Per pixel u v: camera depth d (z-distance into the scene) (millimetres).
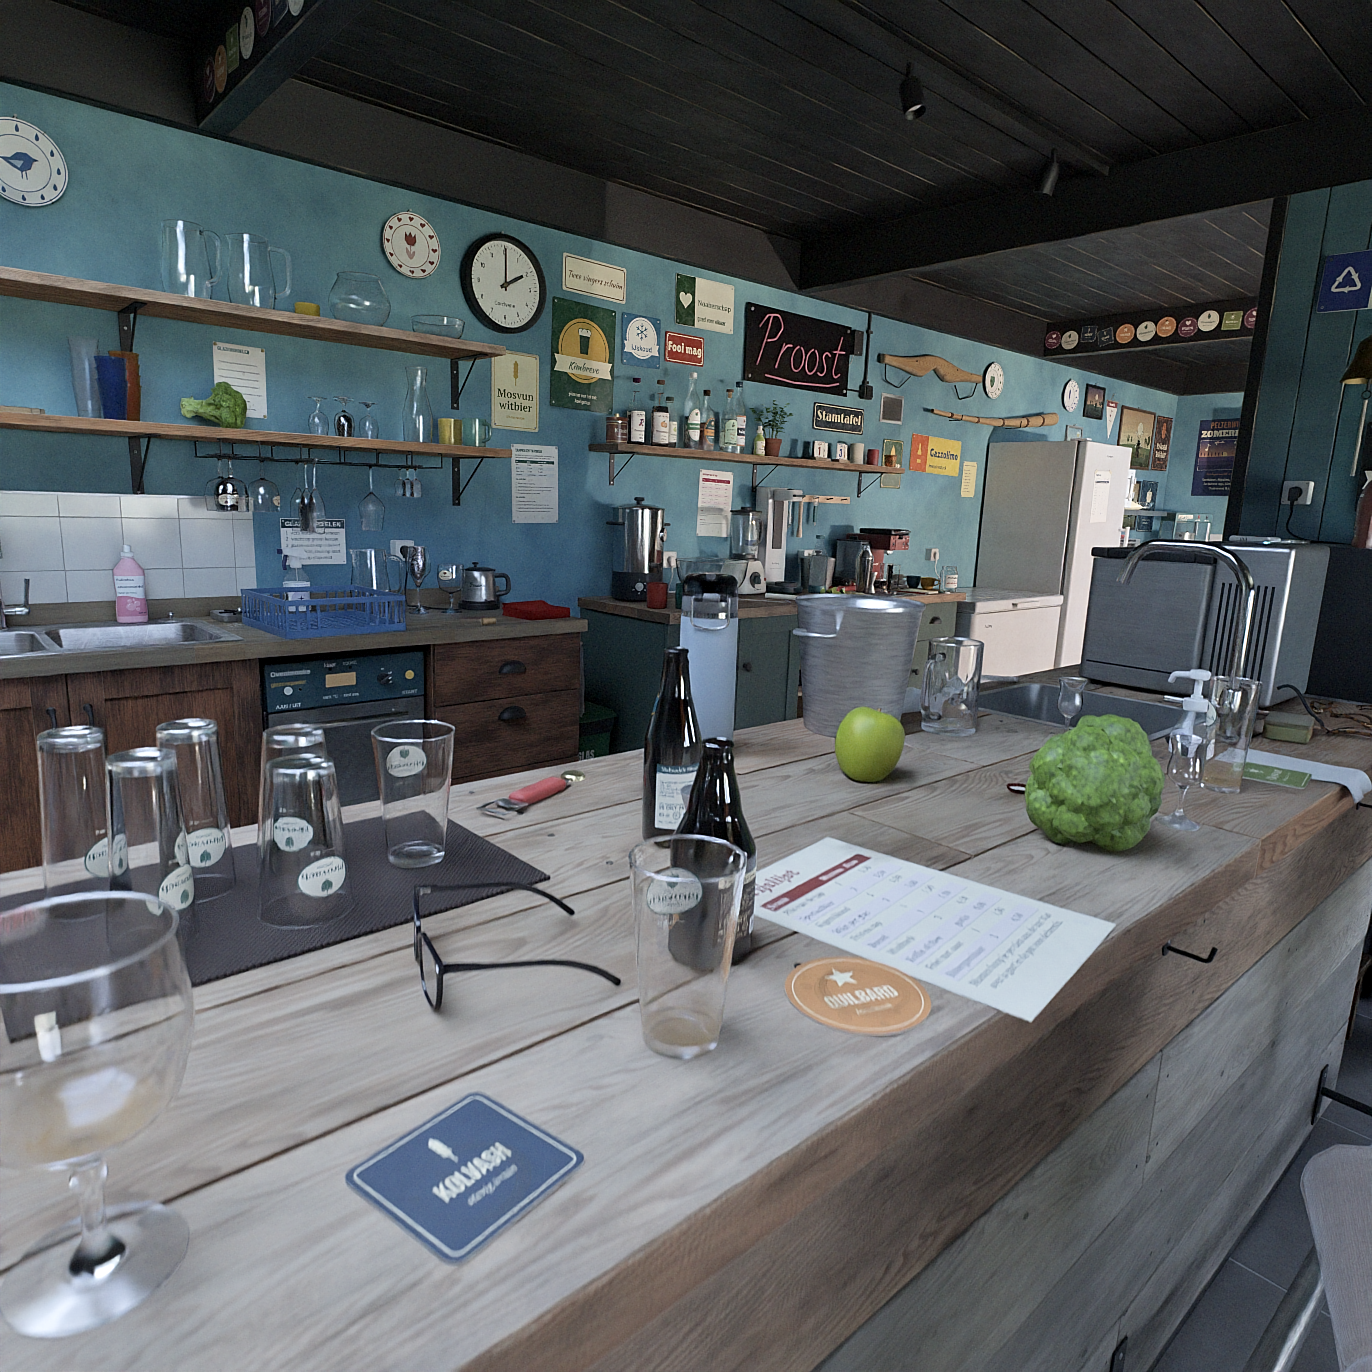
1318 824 1204
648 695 3487
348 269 2934
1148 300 5045
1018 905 832
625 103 2780
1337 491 2745
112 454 2593
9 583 2479
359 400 3028
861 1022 632
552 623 2977
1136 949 823
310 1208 454
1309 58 2361
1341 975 1759
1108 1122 1003
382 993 651
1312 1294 1298
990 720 1574
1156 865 944
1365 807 1638
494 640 2867
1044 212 3329
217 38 2349
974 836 1009
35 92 2347
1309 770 1320
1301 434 2798
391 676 2689
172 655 2245
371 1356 378
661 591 3417
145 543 2678
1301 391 2786
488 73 2616
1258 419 2880
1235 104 2637
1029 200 3366
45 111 2367
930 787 1182
